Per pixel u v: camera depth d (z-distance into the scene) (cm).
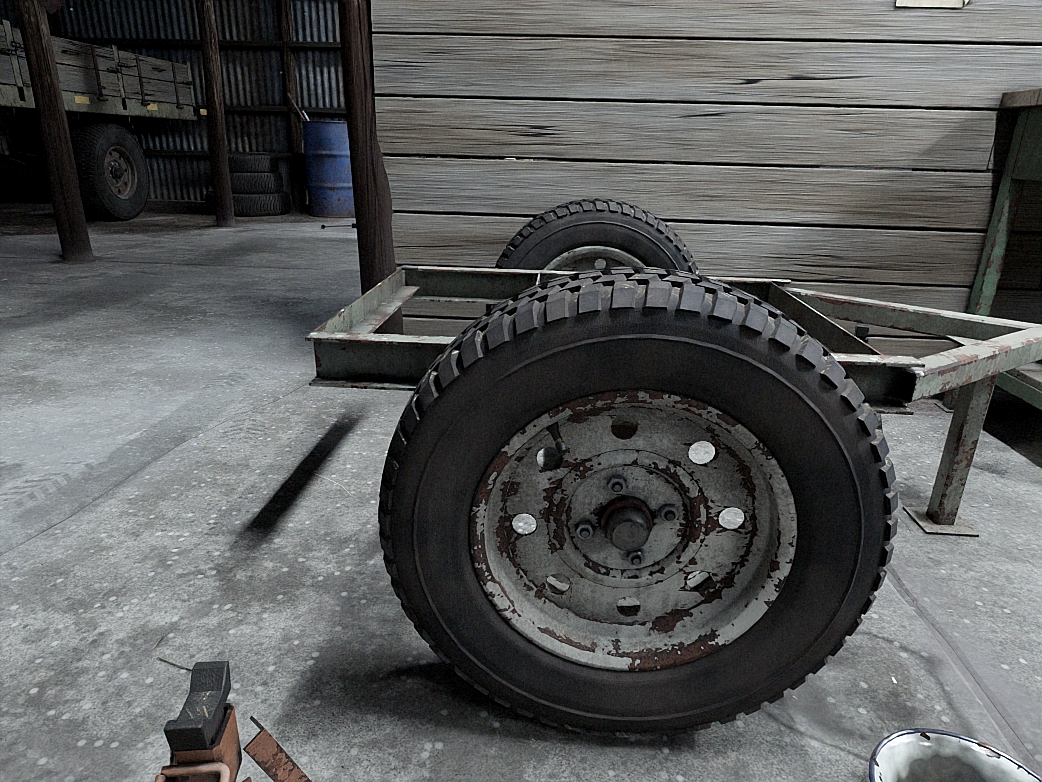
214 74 515.6
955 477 128.9
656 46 173.8
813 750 82.3
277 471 148.2
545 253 166.8
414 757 80.0
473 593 76.1
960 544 127.1
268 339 246.4
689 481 74.5
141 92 569.9
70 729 82.5
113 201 557.0
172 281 341.6
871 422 65.9
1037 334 115.3
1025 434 178.9
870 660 97.3
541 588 81.1
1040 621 106.4
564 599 81.4
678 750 81.8
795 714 87.5
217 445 160.0
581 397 67.8
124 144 568.3
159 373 207.9
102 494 137.7
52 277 343.6
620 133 181.6
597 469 74.6
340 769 78.2
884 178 180.7
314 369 215.2
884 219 184.3
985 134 175.3
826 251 188.3
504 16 173.9
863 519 68.5
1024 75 170.0
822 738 84.0
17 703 86.1
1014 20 166.1
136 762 78.4
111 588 108.4
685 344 63.6
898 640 101.4
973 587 114.4
